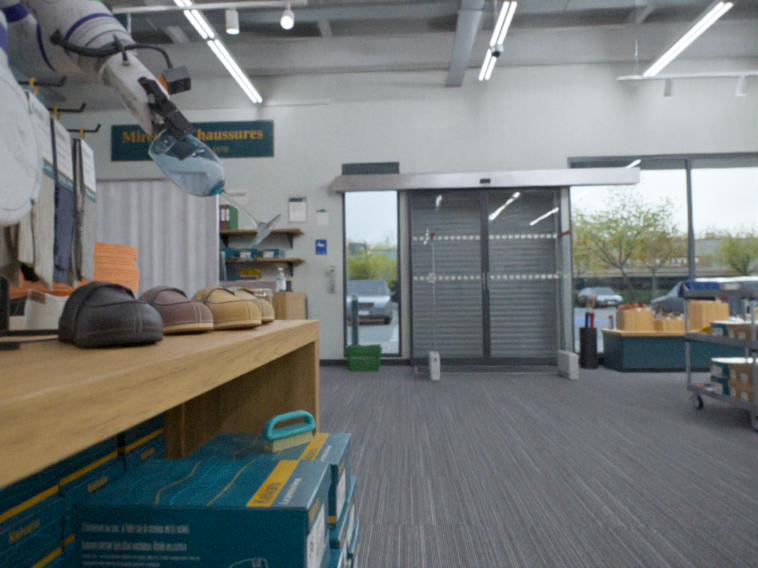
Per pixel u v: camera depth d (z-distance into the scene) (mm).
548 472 2354
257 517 617
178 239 3867
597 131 6048
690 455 2575
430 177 5975
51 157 731
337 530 1025
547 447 2741
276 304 3879
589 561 1563
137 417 464
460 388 4534
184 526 622
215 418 1385
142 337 643
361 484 2232
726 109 5969
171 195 3875
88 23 756
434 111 6172
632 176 5839
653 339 5267
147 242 3869
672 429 3073
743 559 1563
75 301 718
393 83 6214
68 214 807
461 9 4462
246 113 6309
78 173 854
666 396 4065
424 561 1575
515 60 5939
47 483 927
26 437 328
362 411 3665
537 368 5688
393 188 5997
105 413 415
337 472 1036
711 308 5395
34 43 858
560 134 6073
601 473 2332
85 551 628
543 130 6086
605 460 2514
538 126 6091
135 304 652
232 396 1384
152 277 3851
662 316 5599
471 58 6011
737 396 3199
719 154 5975
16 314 997
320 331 6158
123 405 441
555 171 5892
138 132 6378
